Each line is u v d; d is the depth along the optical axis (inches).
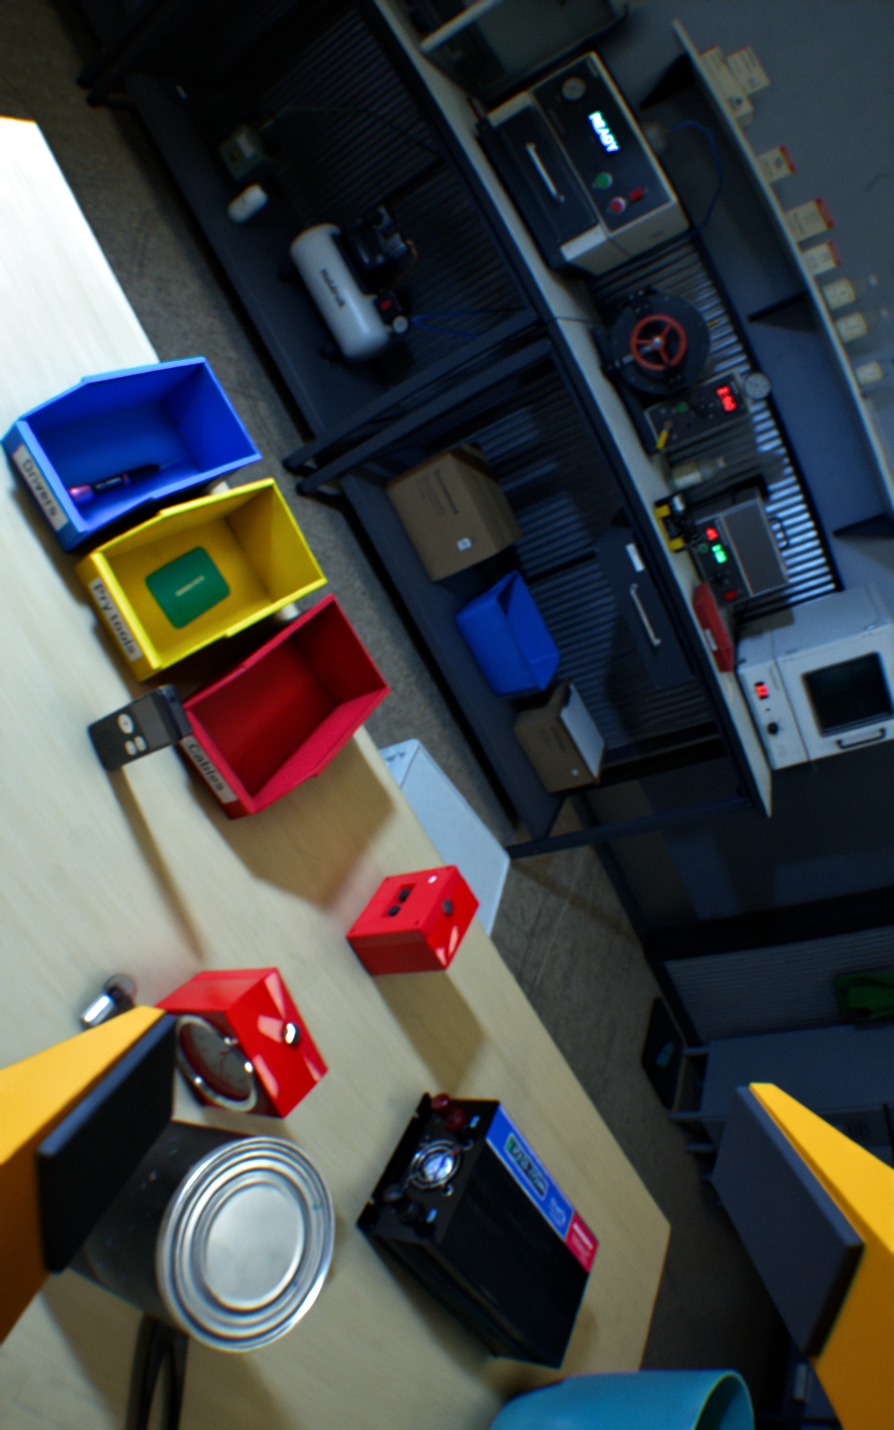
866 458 77.12
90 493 20.75
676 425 69.62
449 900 25.40
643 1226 37.79
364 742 29.85
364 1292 20.66
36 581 19.21
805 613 81.73
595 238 59.70
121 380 20.41
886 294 67.75
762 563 72.79
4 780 16.95
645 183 55.65
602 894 117.00
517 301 83.56
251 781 23.96
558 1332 23.14
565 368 62.74
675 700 100.80
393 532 81.46
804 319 72.76
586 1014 101.04
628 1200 37.16
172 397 24.63
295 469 80.38
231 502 24.00
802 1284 2.19
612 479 66.02
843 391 73.78
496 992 32.46
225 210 71.05
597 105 53.53
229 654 24.94
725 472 84.12
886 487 69.64
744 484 82.70
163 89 66.79
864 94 58.03
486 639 86.55
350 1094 23.39
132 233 66.89
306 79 77.64
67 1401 12.16
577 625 101.55
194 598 23.99
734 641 85.47
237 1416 15.28
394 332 77.77
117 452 22.70
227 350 75.65
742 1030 125.43
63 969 16.76
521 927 92.90
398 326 75.74
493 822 94.55
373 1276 21.22
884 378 72.14
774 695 76.76
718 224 71.33
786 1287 2.29
